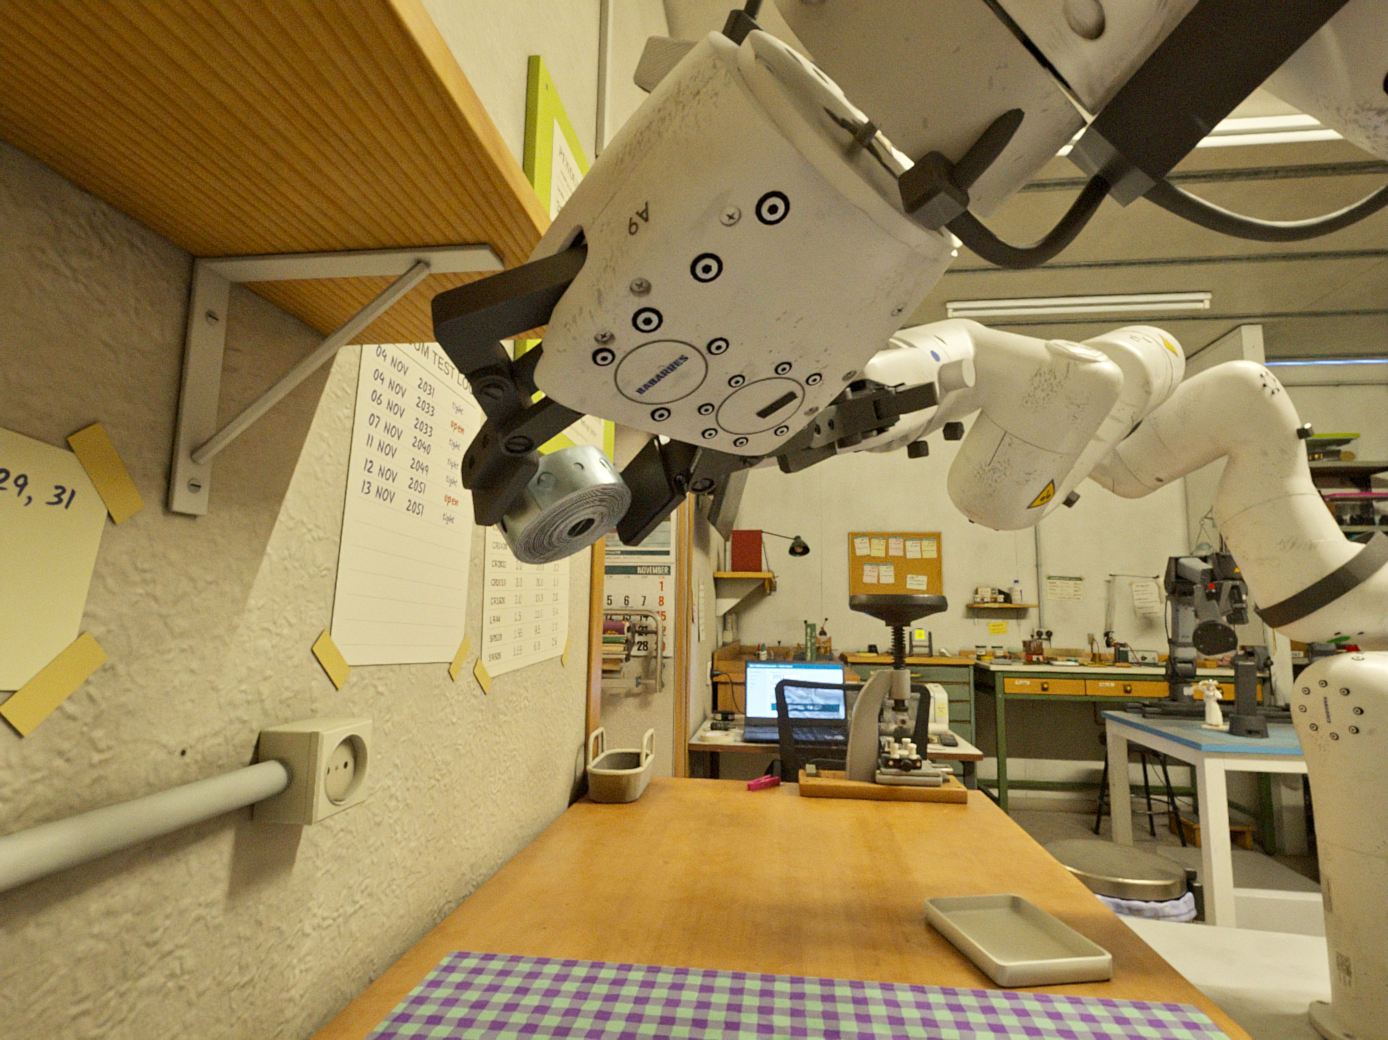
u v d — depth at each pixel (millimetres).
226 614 411
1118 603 4363
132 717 352
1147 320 3825
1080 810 4234
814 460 332
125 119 278
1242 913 1770
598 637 1189
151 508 362
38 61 249
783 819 981
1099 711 4298
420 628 626
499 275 194
